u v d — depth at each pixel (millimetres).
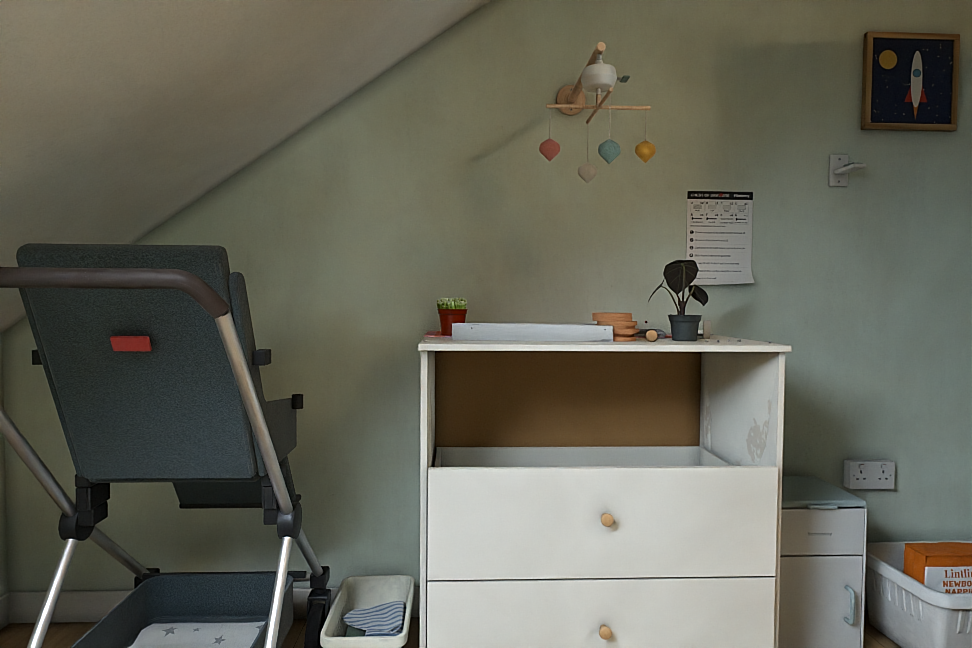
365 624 1715
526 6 1909
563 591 1447
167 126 1409
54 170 1292
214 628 1556
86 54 1050
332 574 1946
